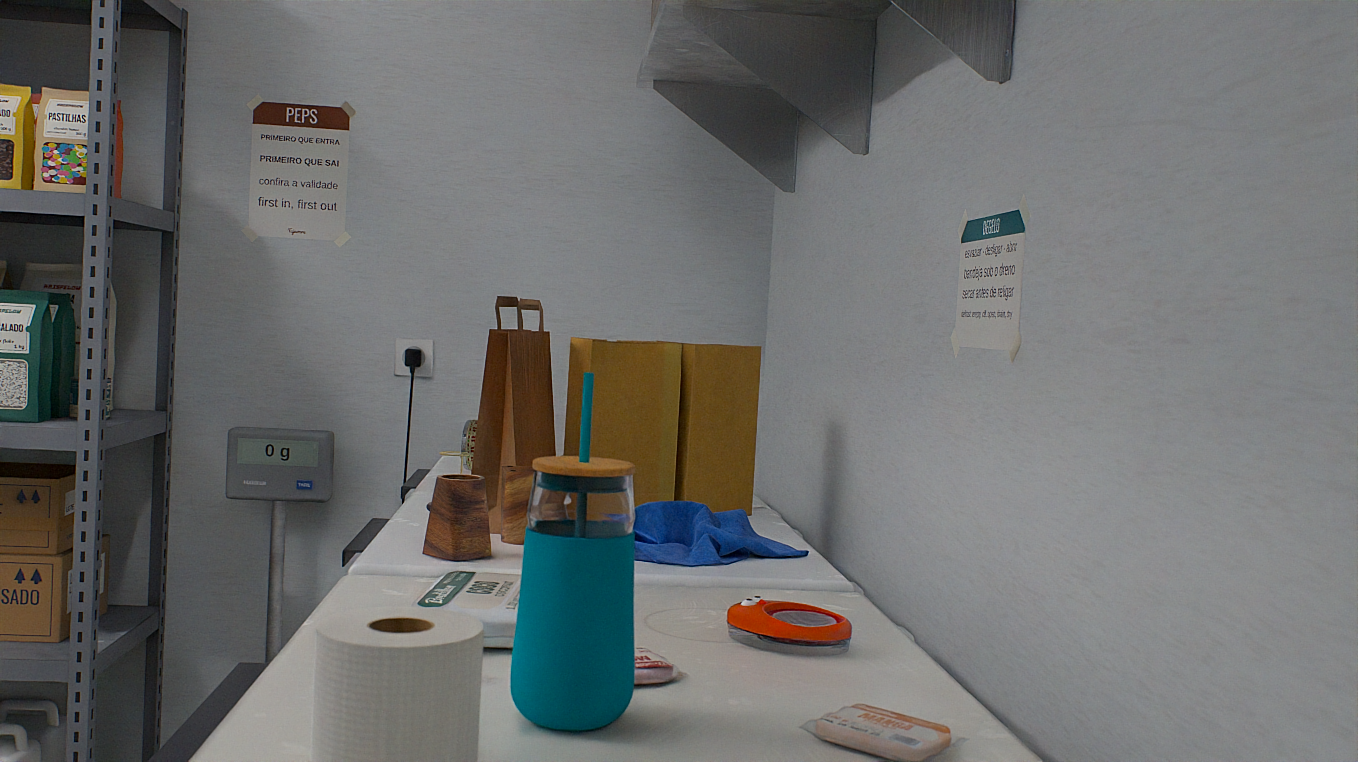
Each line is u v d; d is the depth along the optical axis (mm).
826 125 2000
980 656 1370
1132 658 1016
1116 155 1095
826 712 1037
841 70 1998
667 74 2531
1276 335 836
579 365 1921
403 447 2834
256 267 2783
